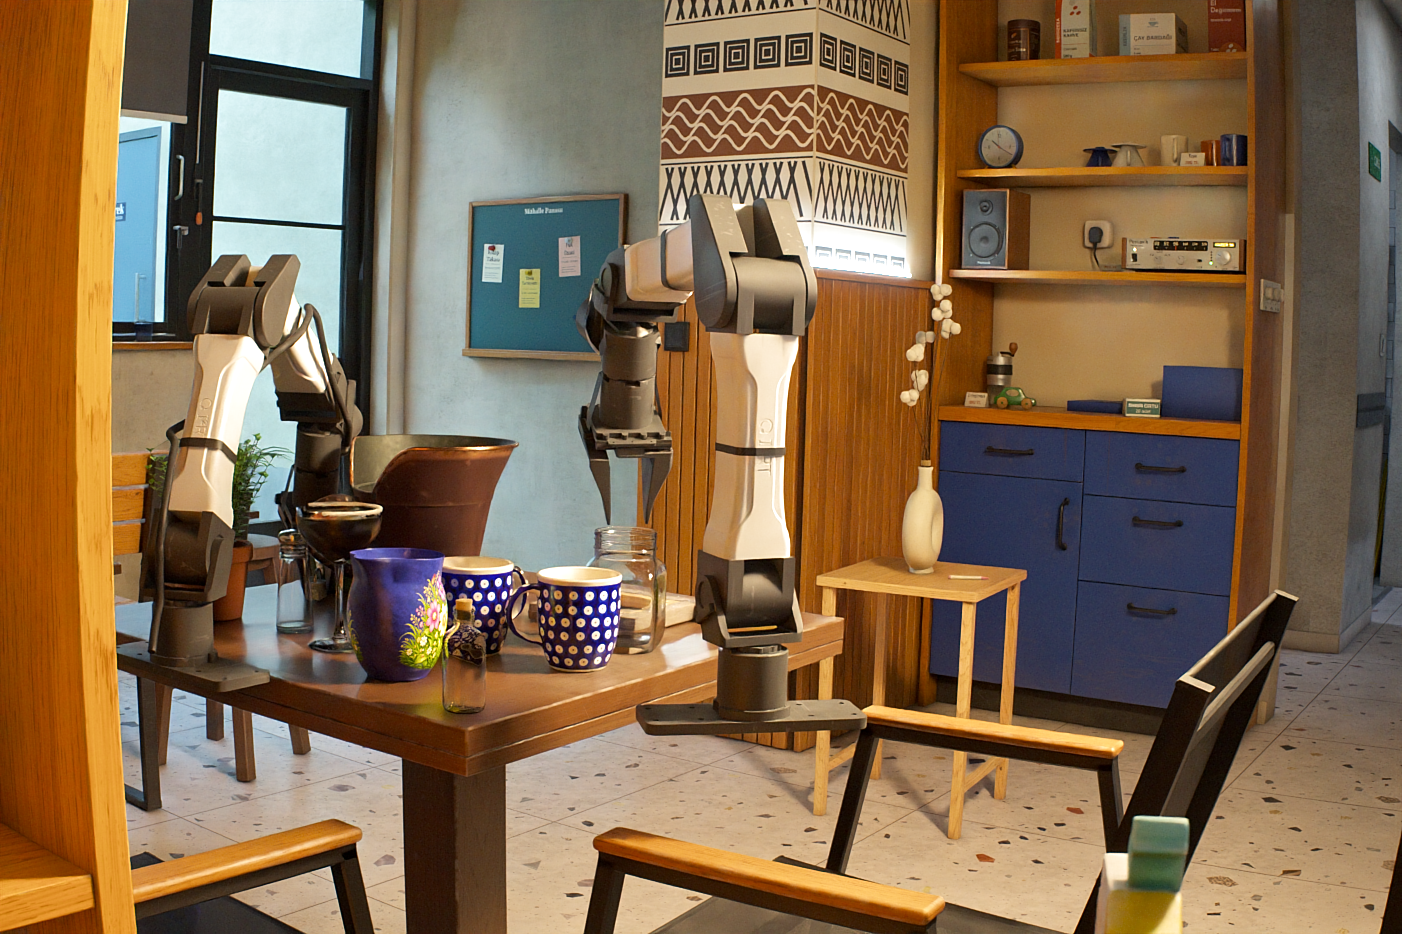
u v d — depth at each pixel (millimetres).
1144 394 4295
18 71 721
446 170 5956
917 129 4224
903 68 4131
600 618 1467
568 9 5542
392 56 5983
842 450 3912
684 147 3995
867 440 4022
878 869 2972
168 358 5159
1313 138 5054
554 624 1465
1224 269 3821
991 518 4222
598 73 5469
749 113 3867
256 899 2658
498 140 5780
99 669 710
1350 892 2734
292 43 6400
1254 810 3313
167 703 3460
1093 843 3119
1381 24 5446
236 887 1148
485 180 5829
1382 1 5490
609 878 1259
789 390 3803
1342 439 5058
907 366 4190
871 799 3450
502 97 5759
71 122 686
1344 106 4973
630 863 1247
